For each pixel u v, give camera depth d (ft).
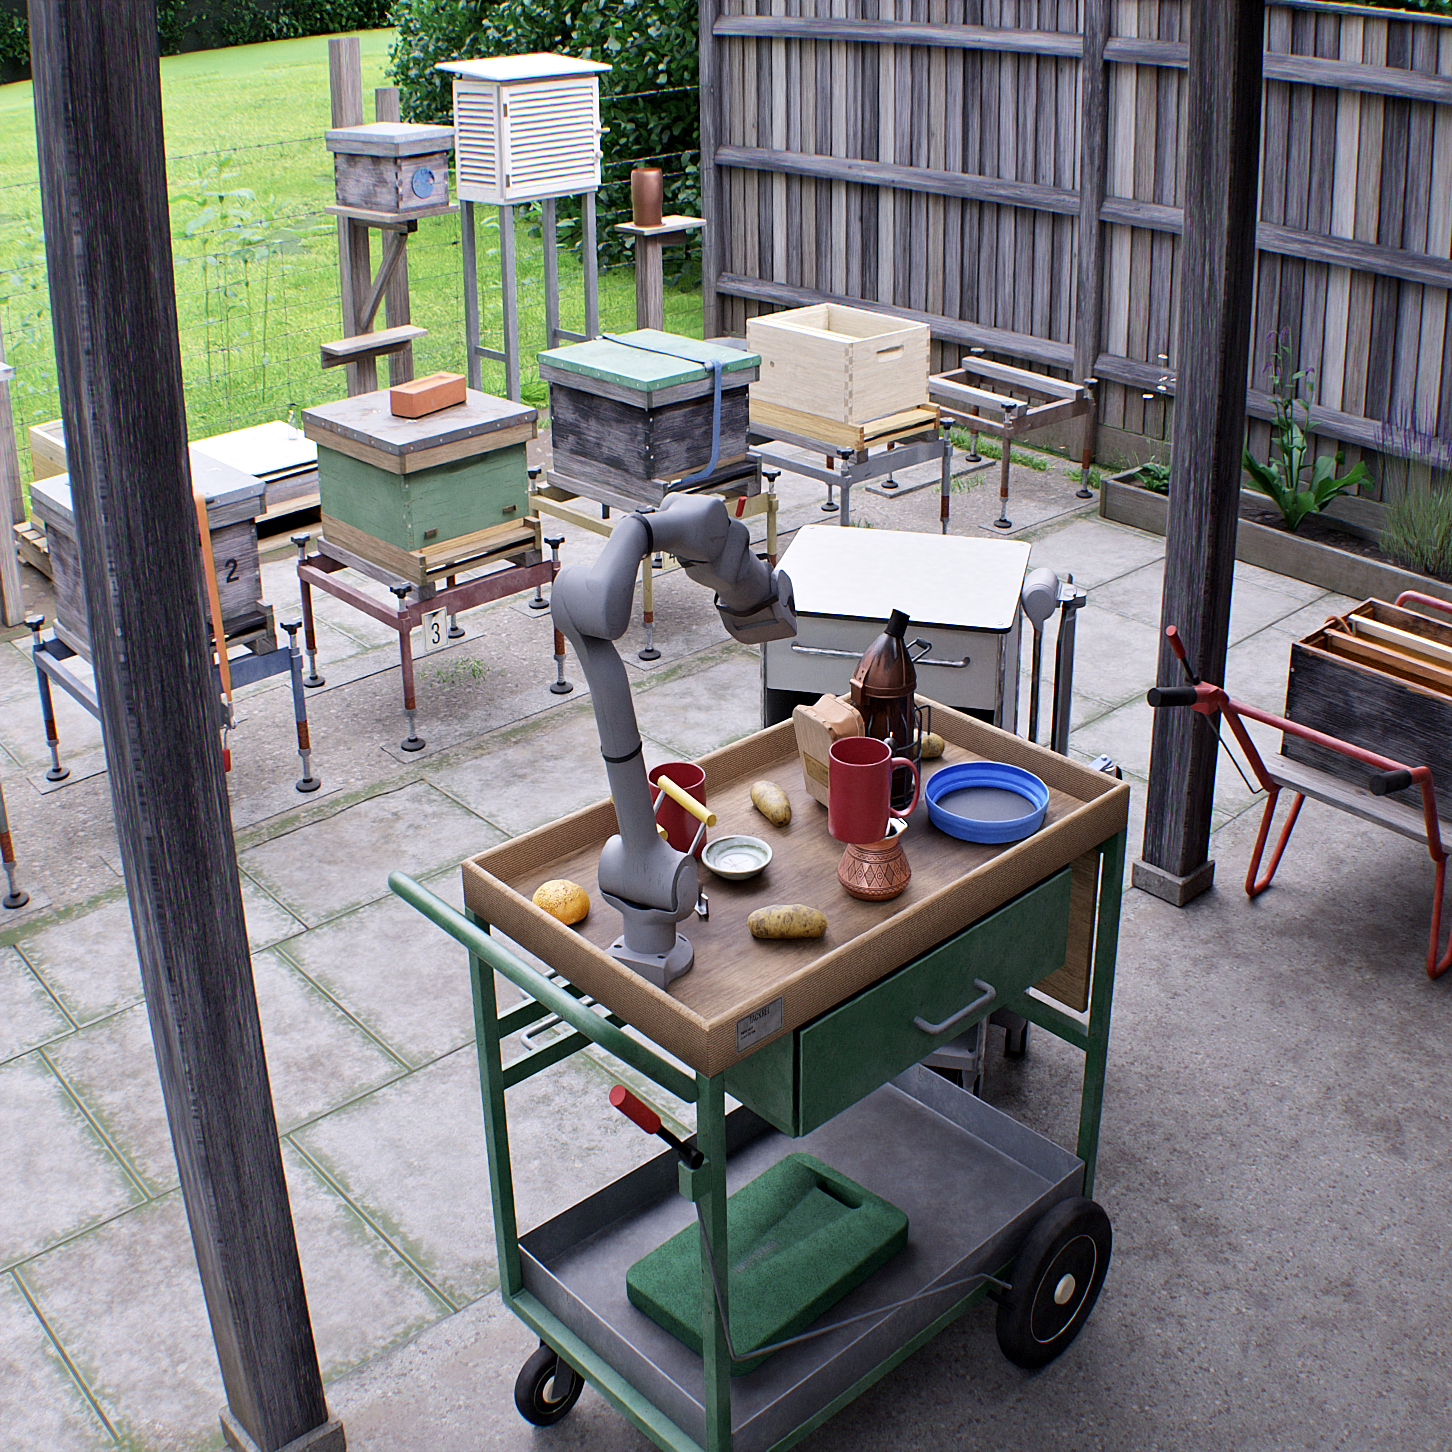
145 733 6.280
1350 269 19.063
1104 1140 10.062
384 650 17.077
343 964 11.918
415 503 14.563
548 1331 7.756
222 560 13.362
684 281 34.028
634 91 33.045
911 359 18.616
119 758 6.433
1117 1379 8.303
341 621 17.869
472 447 14.739
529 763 14.768
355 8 150.127
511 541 15.194
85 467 5.973
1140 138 20.855
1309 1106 10.257
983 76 22.497
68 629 13.900
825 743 7.606
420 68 53.682
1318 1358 8.326
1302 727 11.004
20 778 14.582
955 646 9.288
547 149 22.233
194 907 6.629
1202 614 11.702
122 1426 7.952
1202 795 12.337
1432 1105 10.183
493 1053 7.488
